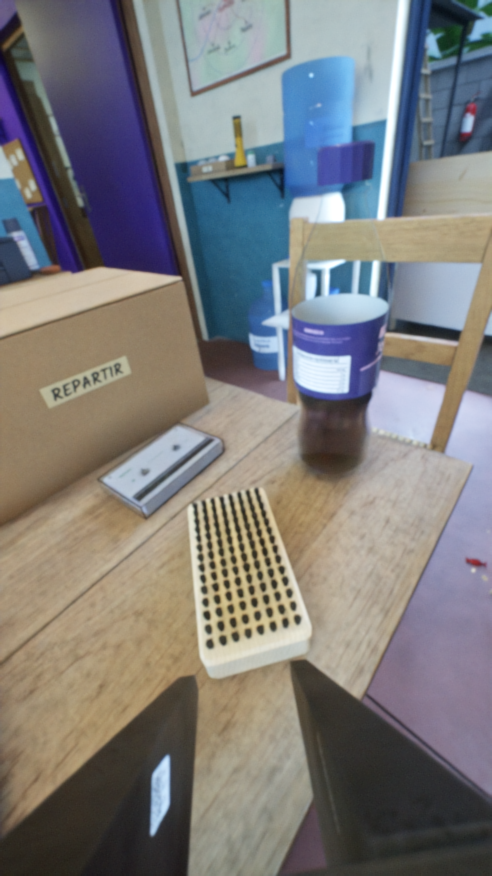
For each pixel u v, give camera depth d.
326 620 0.214
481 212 1.728
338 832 0.062
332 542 0.259
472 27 7.512
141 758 0.070
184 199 2.103
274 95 1.531
